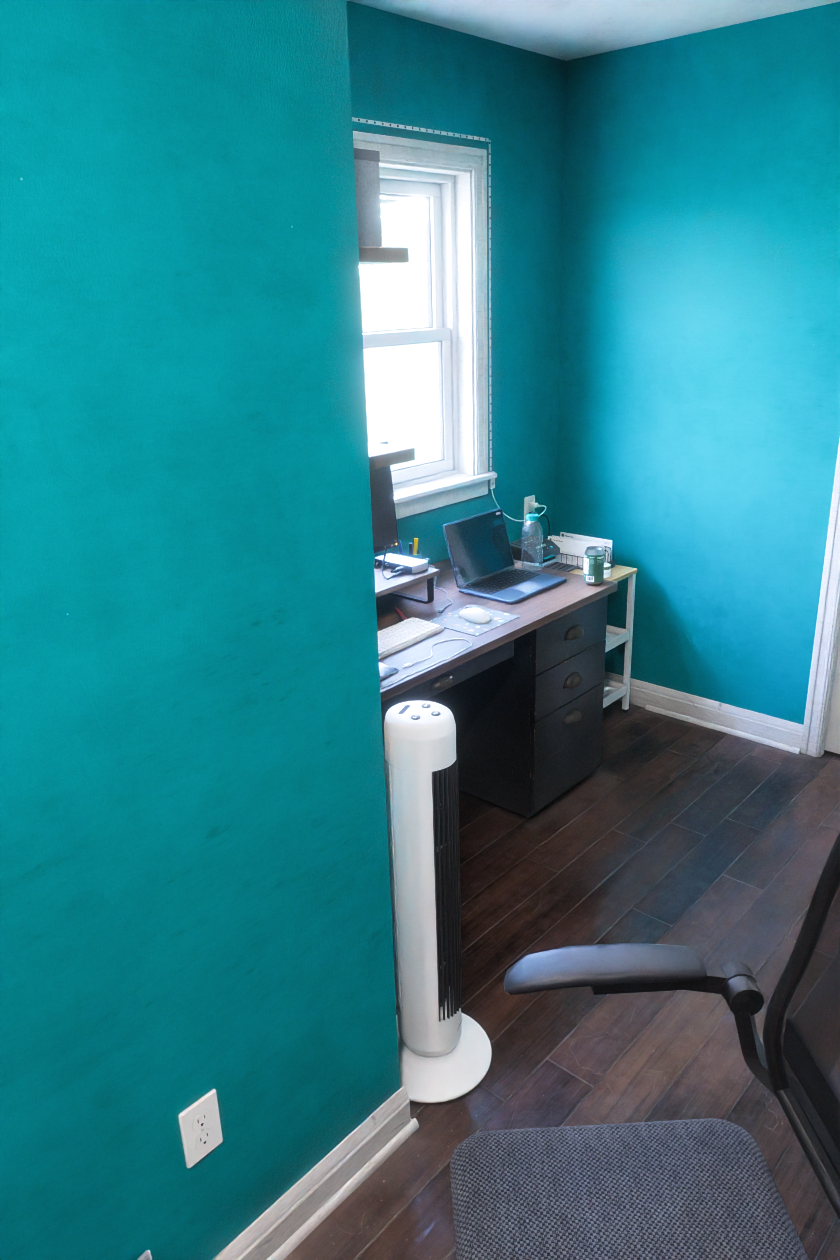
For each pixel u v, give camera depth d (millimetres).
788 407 3144
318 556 1428
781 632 3383
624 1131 1359
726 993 1358
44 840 1174
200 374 1203
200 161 1140
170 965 1376
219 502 1267
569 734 3094
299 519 1383
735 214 3086
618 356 3514
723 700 3620
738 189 3058
